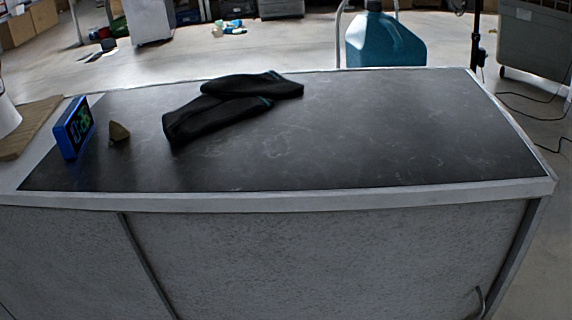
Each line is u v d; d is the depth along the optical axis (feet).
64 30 25.091
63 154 1.887
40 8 27.173
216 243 1.815
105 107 2.490
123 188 1.646
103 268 1.983
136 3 14.053
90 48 17.215
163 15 14.554
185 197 1.553
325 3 17.445
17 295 2.498
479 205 1.538
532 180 1.352
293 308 2.085
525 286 3.849
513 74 9.186
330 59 11.029
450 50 11.030
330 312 2.083
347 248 1.750
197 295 2.109
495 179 1.395
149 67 12.598
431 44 11.607
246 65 11.347
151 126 2.135
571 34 6.776
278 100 2.216
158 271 2.017
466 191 1.393
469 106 1.930
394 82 2.273
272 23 15.501
